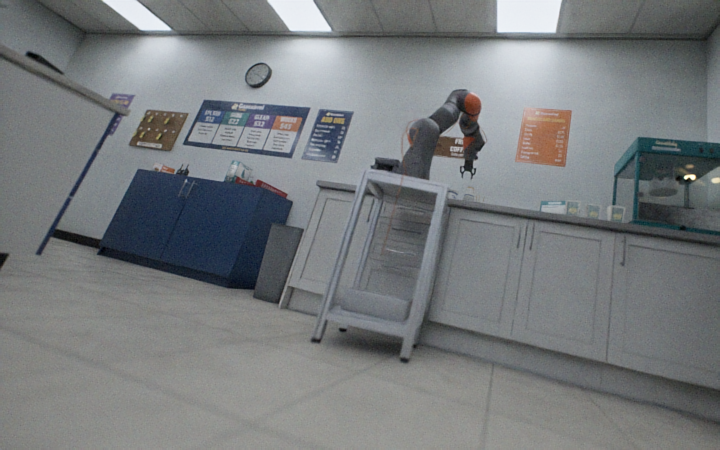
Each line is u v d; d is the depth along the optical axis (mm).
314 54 3275
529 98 2628
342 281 1839
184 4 3307
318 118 2998
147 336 910
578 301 1568
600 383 1496
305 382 820
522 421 875
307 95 3118
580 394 1337
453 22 2819
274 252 2096
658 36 2536
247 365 852
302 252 1939
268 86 3262
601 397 1364
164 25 3694
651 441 939
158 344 865
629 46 2596
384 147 2756
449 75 2859
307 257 1929
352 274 1832
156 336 926
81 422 476
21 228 1262
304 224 2674
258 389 719
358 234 1912
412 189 1448
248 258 2383
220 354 891
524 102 2625
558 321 1558
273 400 681
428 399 889
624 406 1293
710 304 1458
